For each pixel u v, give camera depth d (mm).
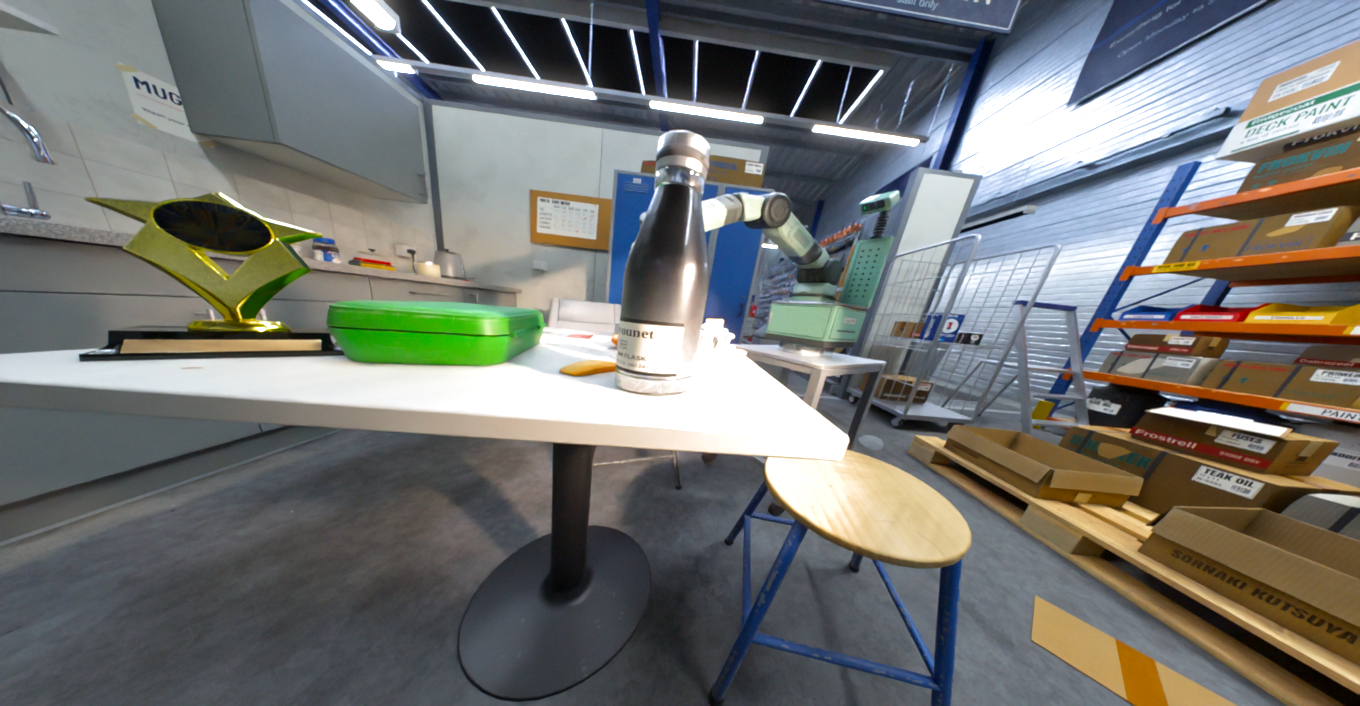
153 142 944
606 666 495
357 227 1530
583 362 300
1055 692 521
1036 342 3041
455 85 5845
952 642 395
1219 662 602
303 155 1113
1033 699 508
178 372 192
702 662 514
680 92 5452
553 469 503
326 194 1393
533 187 1934
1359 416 1165
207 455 847
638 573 666
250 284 245
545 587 596
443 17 4410
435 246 2000
